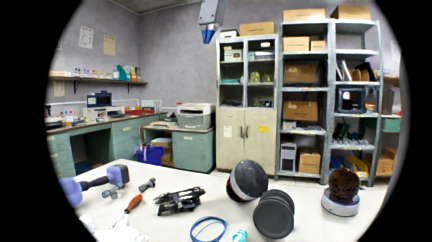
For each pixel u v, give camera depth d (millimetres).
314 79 1994
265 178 452
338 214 383
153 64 2846
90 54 2049
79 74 1802
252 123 1978
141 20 2844
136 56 2895
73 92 1856
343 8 1628
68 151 1314
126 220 226
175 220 390
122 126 1960
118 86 2559
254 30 1946
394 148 1810
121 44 2552
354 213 373
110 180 489
